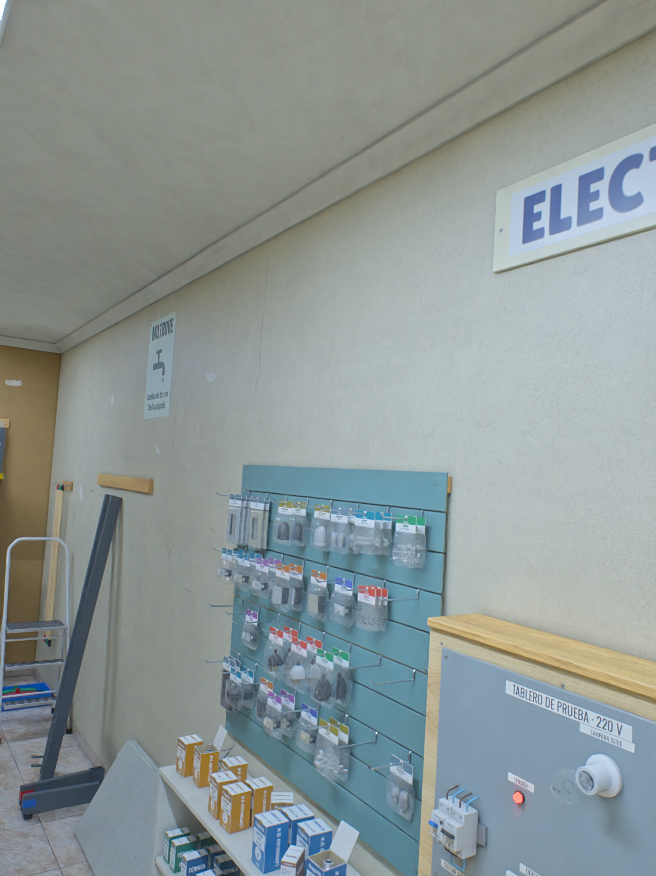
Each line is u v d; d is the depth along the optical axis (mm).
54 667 5004
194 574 2978
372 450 1968
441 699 1426
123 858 2826
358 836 1840
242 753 2470
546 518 1436
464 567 1623
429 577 1692
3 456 5488
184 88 1751
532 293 1520
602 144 1398
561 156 1484
